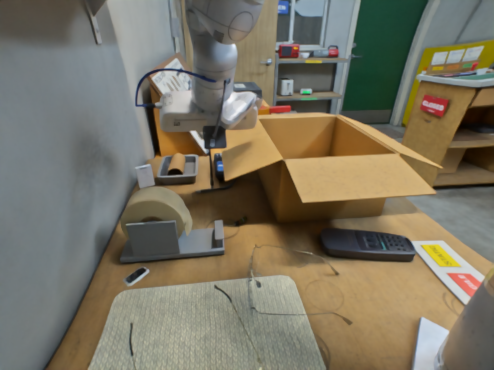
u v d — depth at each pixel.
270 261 0.486
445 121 2.190
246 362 0.331
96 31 0.535
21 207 0.306
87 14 0.513
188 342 0.353
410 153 0.584
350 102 4.062
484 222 2.069
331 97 3.514
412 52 3.749
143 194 0.452
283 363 0.330
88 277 0.450
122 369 0.325
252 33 2.785
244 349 0.345
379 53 3.761
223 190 0.709
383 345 0.355
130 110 0.749
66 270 0.386
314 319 0.388
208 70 0.410
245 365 0.328
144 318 0.383
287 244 0.526
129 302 0.406
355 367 0.332
